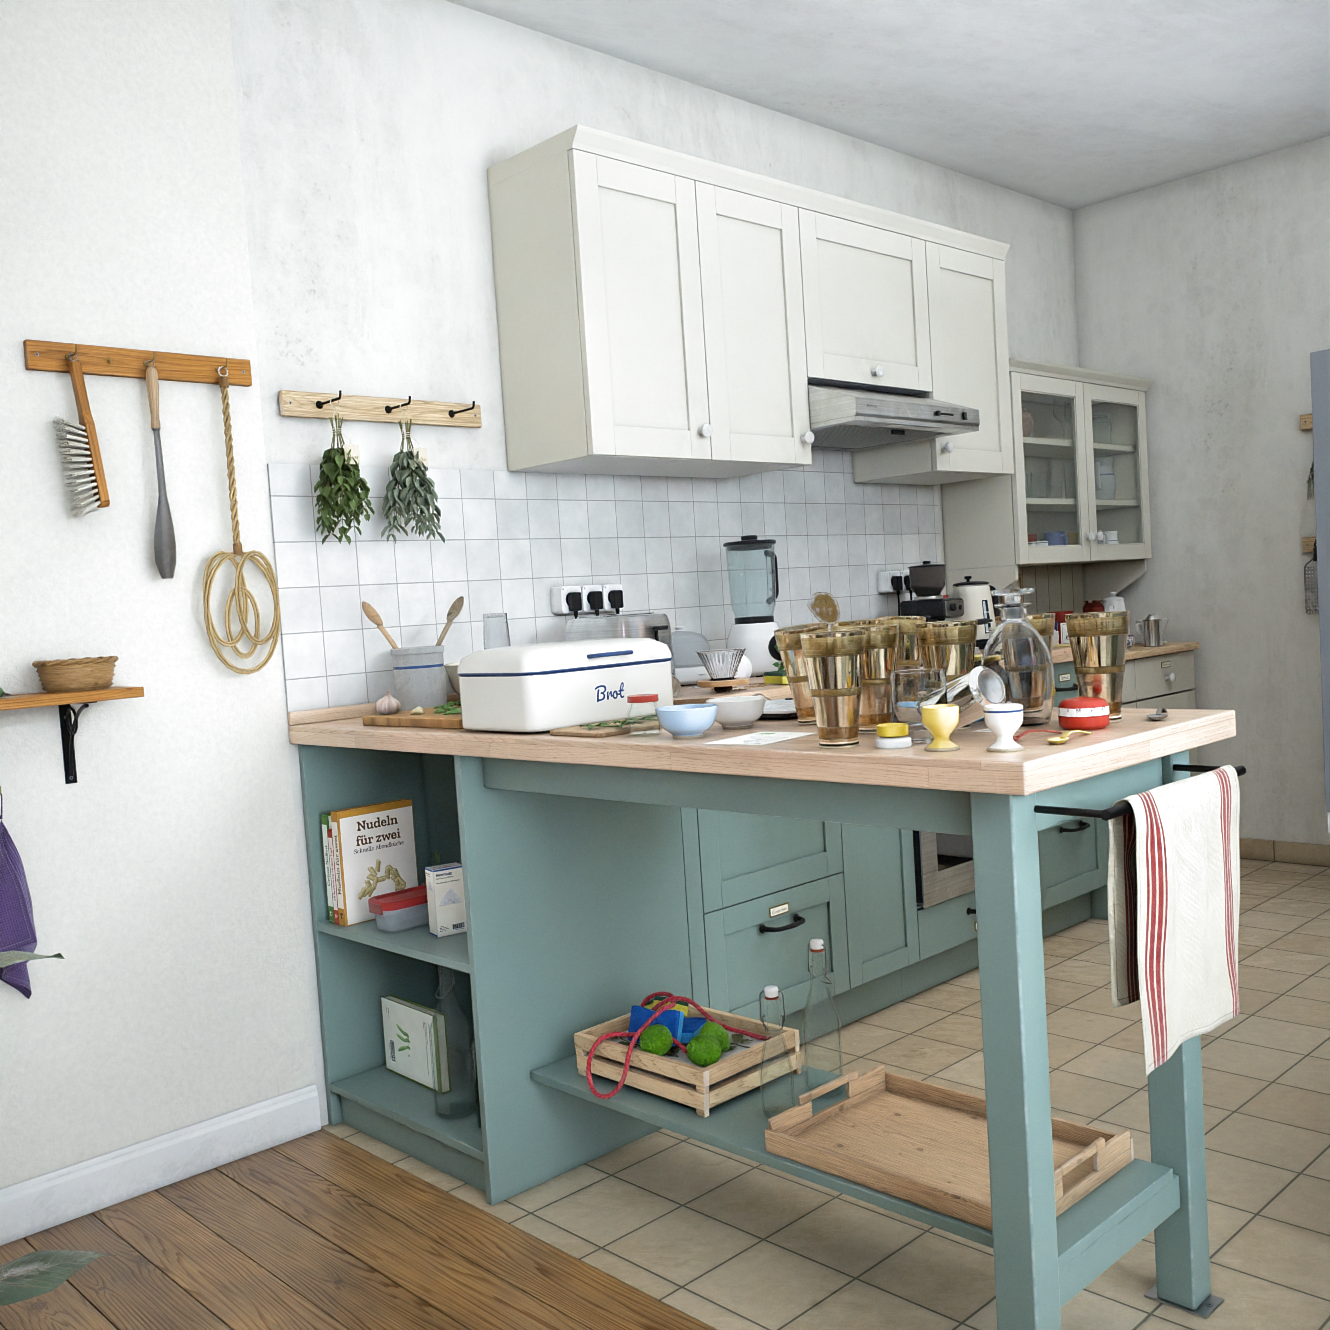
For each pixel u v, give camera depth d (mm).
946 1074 2909
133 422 2558
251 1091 2727
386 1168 2599
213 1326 2048
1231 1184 2302
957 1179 1885
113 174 2532
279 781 2773
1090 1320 1908
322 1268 2211
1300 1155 2397
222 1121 2673
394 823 2841
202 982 2653
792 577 3944
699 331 3206
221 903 2682
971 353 4070
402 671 2829
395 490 2867
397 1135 2683
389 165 2968
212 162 2673
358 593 2899
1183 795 1635
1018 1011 1574
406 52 3000
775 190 3390
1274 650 4739
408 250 3002
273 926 2763
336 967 2845
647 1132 2679
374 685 2927
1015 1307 1614
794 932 3050
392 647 2848
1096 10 3357
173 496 2614
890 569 4293
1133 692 4554
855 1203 2321
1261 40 3616
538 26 3243
